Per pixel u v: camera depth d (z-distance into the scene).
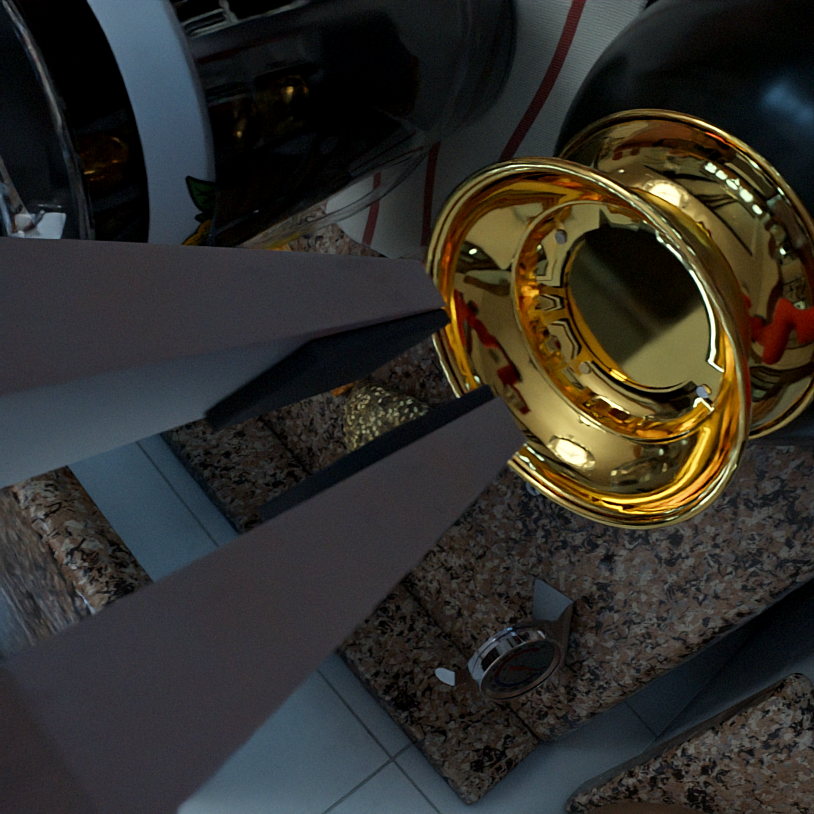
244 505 0.832
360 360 0.099
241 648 0.053
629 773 0.681
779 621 0.855
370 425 0.686
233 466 0.849
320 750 0.759
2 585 0.688
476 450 0.097
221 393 0.085
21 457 0.064
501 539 0.693
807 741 0.525
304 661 0.057
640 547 0.586
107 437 0.075
